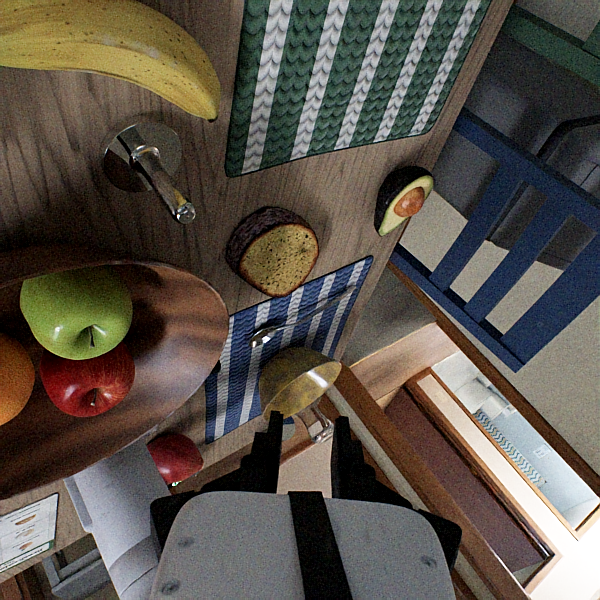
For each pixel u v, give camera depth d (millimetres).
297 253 542
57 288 338
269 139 412
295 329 728
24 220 337
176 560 159
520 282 1909
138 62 267
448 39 451
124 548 513
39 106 288
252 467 222
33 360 438
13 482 433
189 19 302
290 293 597
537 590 4197
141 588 494
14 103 279
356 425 3345
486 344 1147
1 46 224
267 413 769
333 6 352
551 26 842
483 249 1995
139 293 441
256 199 463
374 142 503
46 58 241
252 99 371
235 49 335
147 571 502
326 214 552
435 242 2192
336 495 238
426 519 208
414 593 152
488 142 956
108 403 433
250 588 147
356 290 749
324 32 365
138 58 264
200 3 298
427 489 2982
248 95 367
